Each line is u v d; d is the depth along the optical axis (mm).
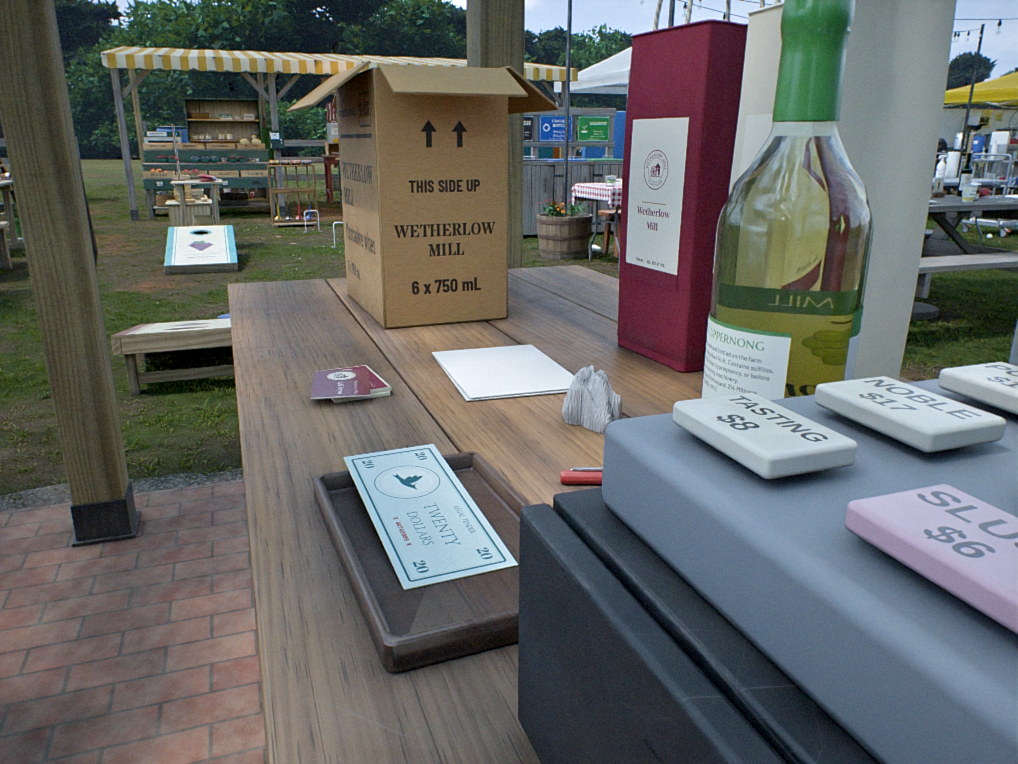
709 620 217
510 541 461
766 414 242
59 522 2396
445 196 977
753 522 201
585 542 269
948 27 584
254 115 13883
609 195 6761
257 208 13463
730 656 202
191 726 1564
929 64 590
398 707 333
